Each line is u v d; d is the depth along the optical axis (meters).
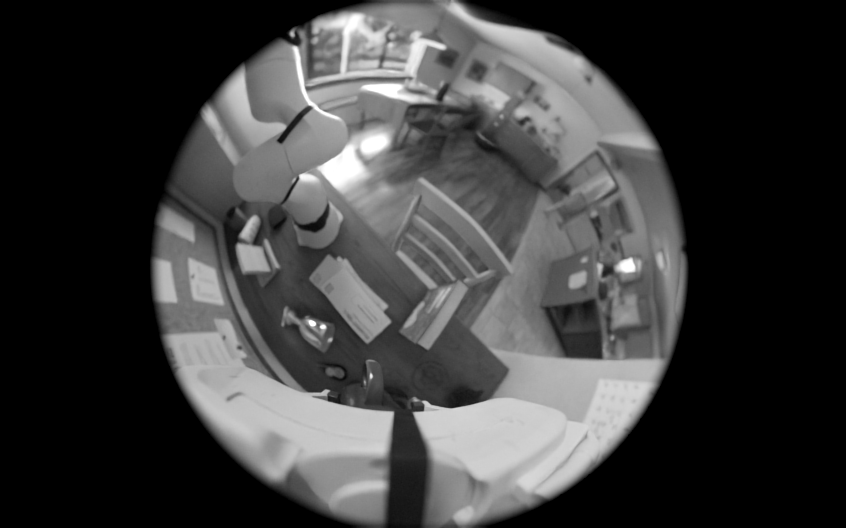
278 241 0.417
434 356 0.483
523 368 0.505
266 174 0.139
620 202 1.169
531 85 1.000
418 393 0.428
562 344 1.791
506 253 1.746
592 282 1.065
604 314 1.000
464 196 1.785
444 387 0.457
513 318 1.542
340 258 0.478
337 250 0.484
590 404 0.121
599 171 2.112
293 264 0.422
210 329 0.102
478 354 0.528
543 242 2.162
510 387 0.469
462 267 0.644
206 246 0.168
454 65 1.400
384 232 1.365
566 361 0.335
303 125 0.131
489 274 0.565
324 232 0.424
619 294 1.954
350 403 0.092
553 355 1.653
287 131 0.119
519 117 1.757
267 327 0.331
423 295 0.530
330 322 0.381
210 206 0.192
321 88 0.868
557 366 0.357
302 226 0.341
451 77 1.811
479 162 2.191
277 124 0.891
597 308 0.904
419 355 0.471
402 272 0.530
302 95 0.095
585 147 1.255
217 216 0.253
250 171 0.111
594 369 0.196
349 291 0.453
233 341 0.163
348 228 0.514
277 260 0.403
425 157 1.813
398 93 1.066
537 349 1.561
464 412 0.066
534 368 0.453
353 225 0.522
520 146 2.240
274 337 0.332
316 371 0.354
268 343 0.315
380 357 0.435
